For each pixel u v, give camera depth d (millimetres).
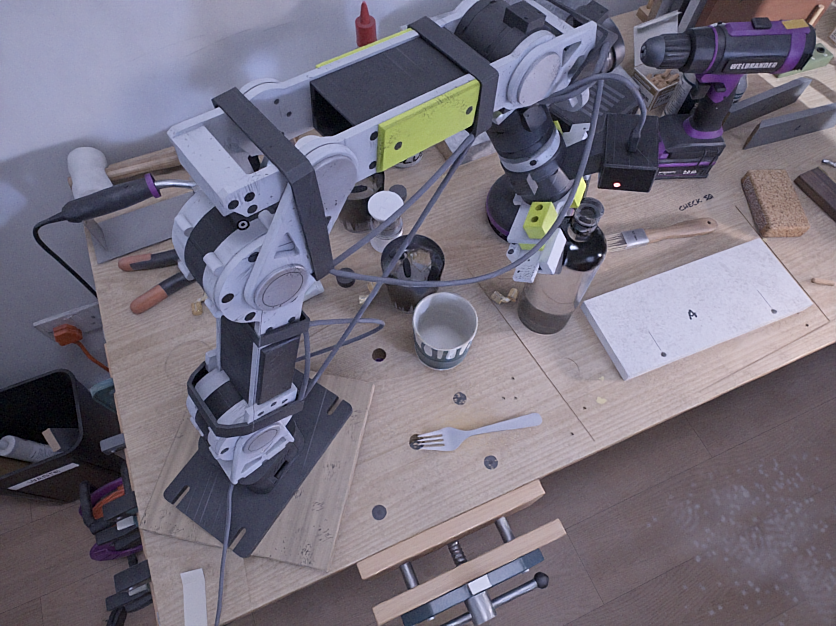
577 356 765
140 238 846
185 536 640
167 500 649
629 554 1439
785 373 1672
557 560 1432
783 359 764
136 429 715
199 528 644
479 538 1454
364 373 752
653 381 748
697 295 789
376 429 716
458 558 719
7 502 1491
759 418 1608
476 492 681
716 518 1481
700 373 754
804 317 794
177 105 902
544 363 760
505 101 412
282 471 657
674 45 714
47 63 769
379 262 833
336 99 346
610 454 1558
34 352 1275
